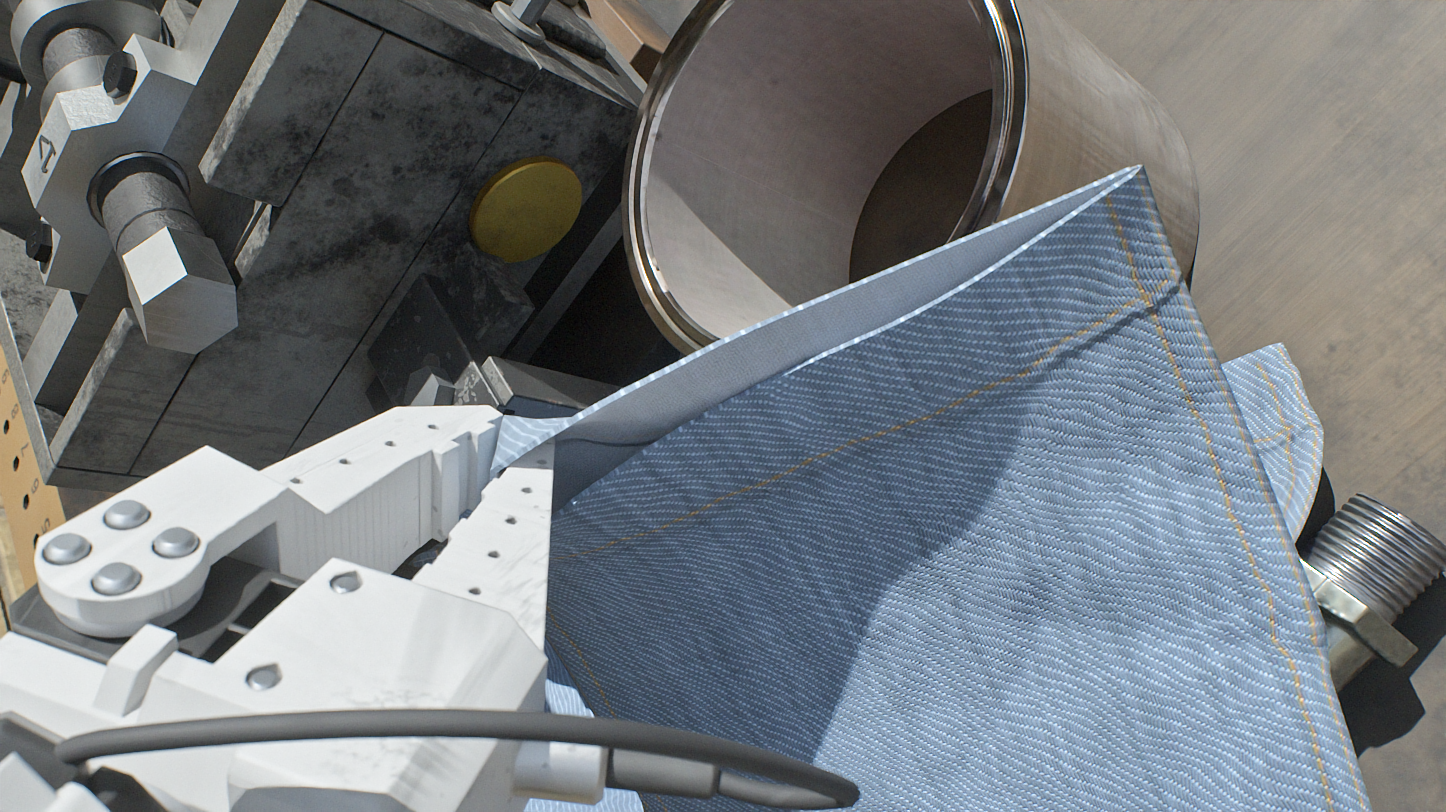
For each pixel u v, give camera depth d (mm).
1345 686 266
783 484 226
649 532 233
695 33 292
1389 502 263
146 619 165
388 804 142
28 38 355
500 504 204
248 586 176
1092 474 218
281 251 332
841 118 333
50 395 367
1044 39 242
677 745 140
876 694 249
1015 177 234
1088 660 230
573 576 249
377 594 170
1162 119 291
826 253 352
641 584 248
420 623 166
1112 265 201
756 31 296
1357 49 276
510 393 331
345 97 307
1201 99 298
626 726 137
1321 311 276
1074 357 208
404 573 491
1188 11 302
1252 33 291
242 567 180
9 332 383
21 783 124
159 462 369
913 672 244
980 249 199
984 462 219
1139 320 206
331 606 168
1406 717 258
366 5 290
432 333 353
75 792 126
